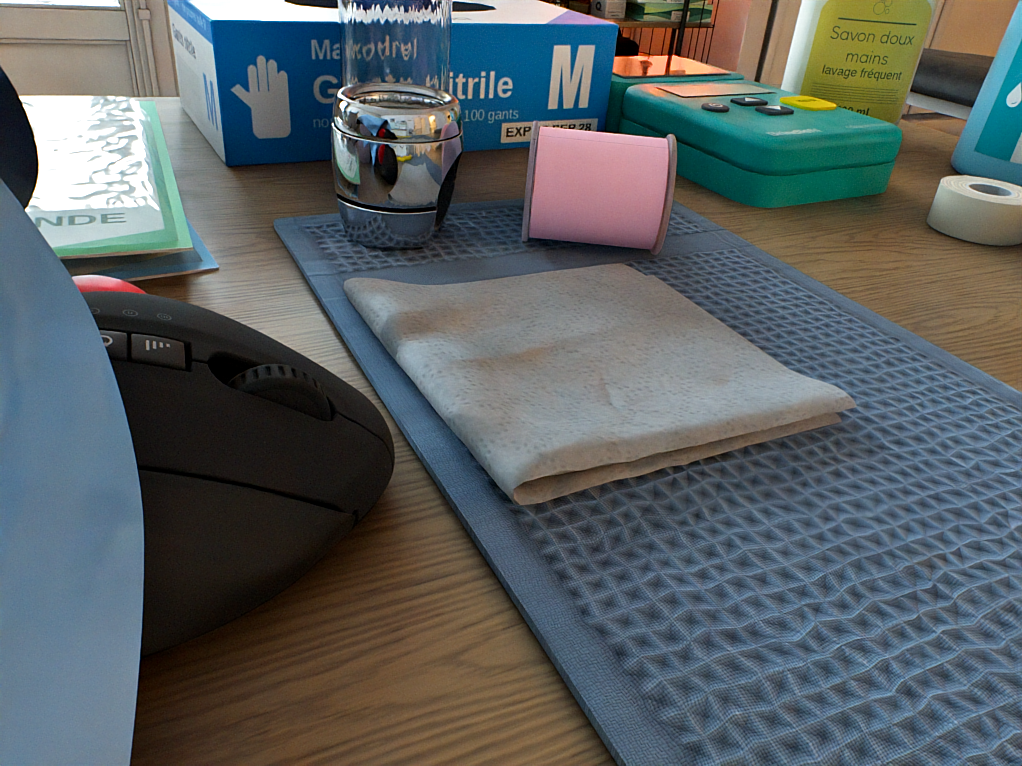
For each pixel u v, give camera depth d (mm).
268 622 165
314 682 154
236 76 388
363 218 315
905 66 527
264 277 302
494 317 272
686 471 215
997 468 227
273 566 160
